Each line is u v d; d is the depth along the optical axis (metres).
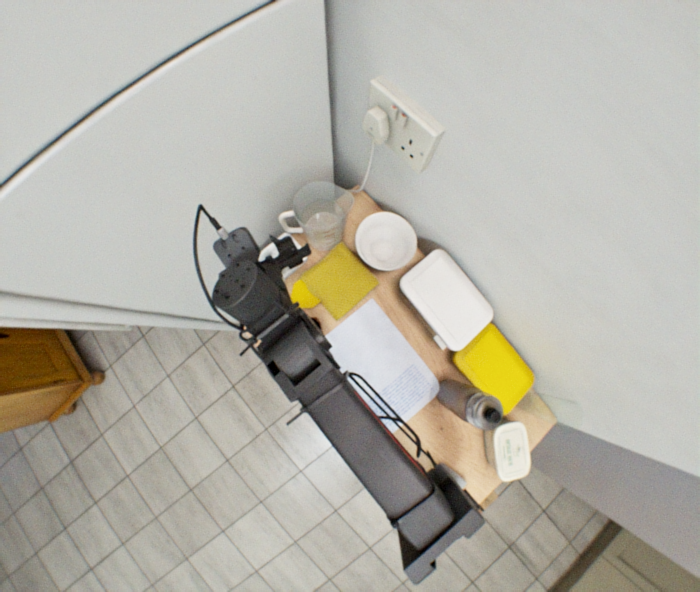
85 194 0.238
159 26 0.174
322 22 0.261
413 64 0.266
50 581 1.138
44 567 1.150
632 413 0.326
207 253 0.498
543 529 1.239
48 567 1.151
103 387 1.337
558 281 0.311
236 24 0.212
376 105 0.339
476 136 0.272
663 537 0.517
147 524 1.218
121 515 1.221
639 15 0.114
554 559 1.208
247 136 0.337
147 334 1.393
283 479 1.282
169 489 1.256
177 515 1.233
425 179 0.409
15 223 0.205
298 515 1.251
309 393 0.225
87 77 0.168
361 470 0.197
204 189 0.361
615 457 0.724
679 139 0.135
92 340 1.381
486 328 0.509
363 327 0.560
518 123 0.222
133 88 0.198
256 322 0.238
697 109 0.120
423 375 0.546
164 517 1.228
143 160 0.258
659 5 0.106
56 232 0.243
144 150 0.250
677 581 0.839
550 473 0.929
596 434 0.442
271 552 1.213
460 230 0.426
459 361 0.498
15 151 0.168
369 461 0.199
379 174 0.517
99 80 0.175
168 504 1.241
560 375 0.435
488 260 0.415
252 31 0.225
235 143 0.333
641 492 0.610
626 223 0.197
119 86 0.189
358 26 0.282
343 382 0.223
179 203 0.347
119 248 0.326
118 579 1.158
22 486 1.224
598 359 0.328
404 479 0.190
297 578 1.191
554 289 0.326
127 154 0.240
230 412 1.335
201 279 0.214
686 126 0.128
